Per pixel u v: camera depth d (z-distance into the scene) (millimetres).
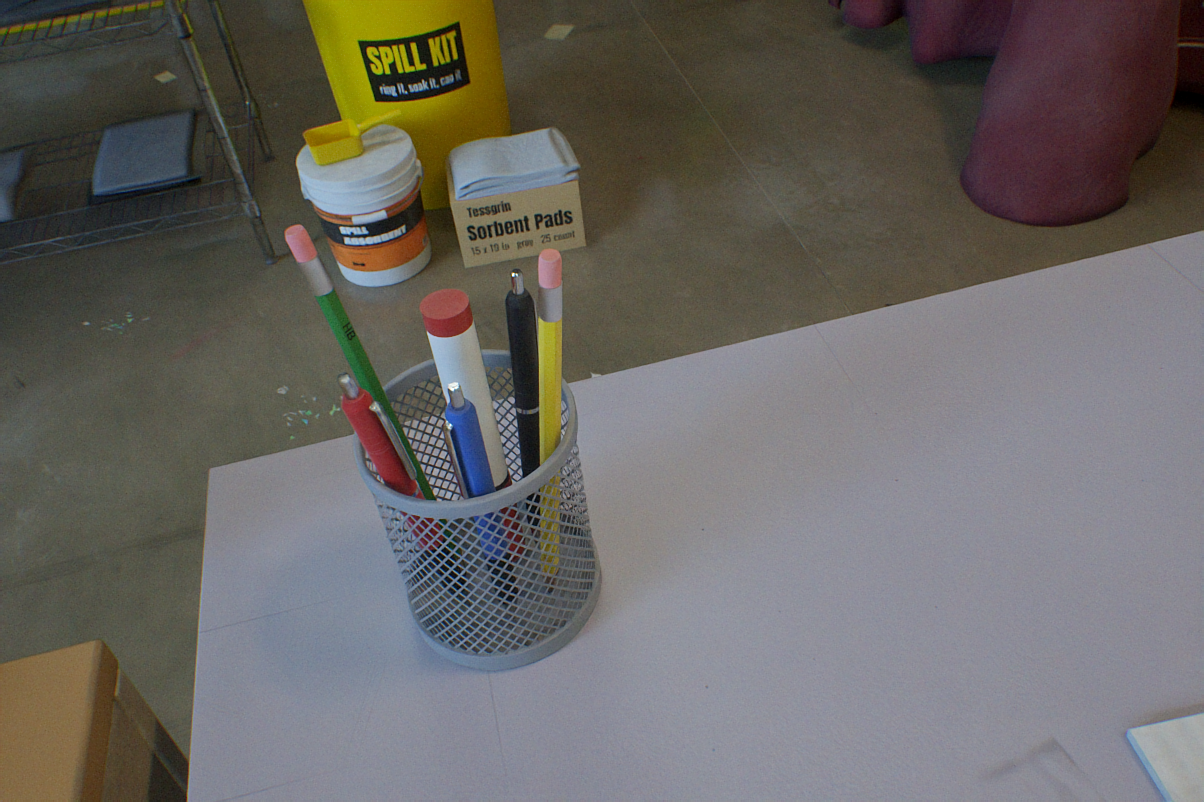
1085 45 1974
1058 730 366
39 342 2149
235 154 2109
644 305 2048
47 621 1607
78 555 1702
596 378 528
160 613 1596
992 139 2123
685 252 2169
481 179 2069
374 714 397
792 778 362
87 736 405
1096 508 436
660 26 3007
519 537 432
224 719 403
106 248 2395
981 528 434
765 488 462
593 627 416
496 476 402
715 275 2098
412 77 2165
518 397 382
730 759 369
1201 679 375
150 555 1686
